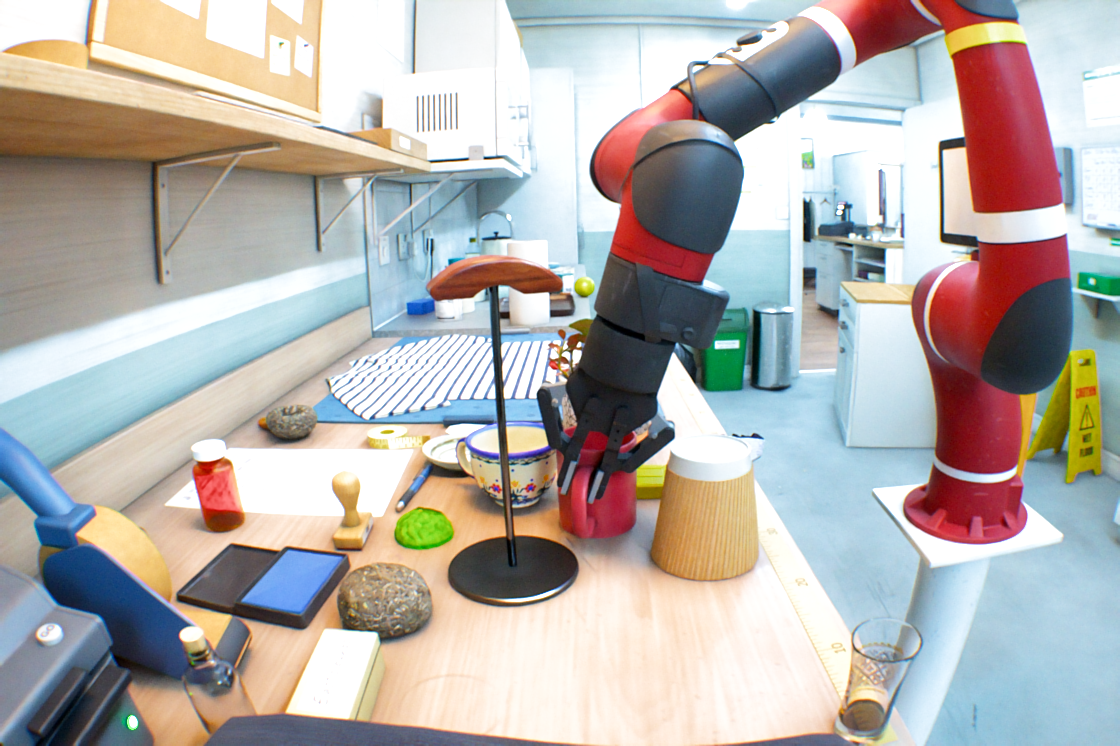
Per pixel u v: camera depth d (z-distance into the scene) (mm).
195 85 786
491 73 1655
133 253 687
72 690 199
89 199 585
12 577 240
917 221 4165
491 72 1655
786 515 2427
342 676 346
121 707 247
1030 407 1933
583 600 504
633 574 544
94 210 596
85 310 586
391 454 842
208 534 579
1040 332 519
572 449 571
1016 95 479
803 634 433
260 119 633
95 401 598
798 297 4397
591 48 4076
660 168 482
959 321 625
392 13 1841
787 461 2984
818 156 9518
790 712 348
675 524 537
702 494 524
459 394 1108
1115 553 1663
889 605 1721
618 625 467
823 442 3197
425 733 239
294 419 868
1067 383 2457
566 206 3666
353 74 1542
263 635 424
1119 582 1488
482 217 2986
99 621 256
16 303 461
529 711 367
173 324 788
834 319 6798
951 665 802
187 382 820
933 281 705
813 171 9562
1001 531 718
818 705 350
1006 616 1519
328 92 1378
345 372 1291
